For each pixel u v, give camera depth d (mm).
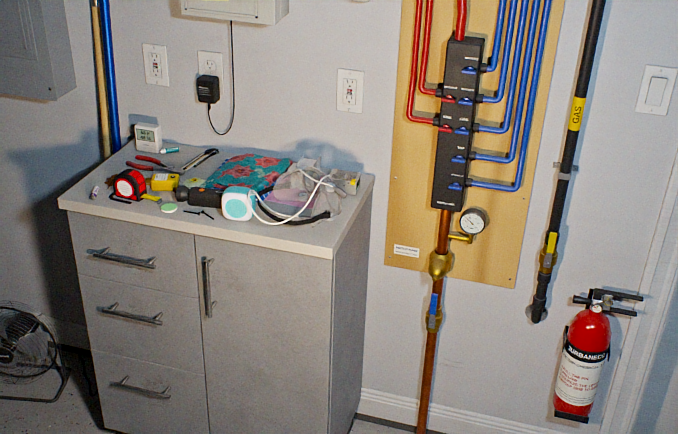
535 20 1724
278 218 1767
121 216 1869
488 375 2293
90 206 1881
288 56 1974
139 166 2035
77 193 1923
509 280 2098
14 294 2713
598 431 2279
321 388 1988
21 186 2454
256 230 1797
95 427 2460
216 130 2144
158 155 2117
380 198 2101
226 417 2146
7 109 2318
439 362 2321
